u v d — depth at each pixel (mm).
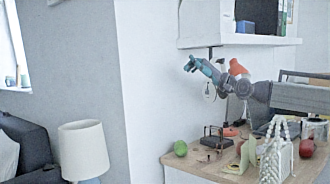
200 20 1096
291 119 1687
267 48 2026
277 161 809
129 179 1099
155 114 1155
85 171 971
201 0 1071
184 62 1265
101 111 1154
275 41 1465
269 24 1430
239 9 1536
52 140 1726
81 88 1251
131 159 1079
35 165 1507
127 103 1026
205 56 1394
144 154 1134
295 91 851
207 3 1052
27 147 1461
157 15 1089
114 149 1139
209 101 1161
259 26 1472
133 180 1103
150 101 1121
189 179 1083
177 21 1189
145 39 1055
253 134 1414
